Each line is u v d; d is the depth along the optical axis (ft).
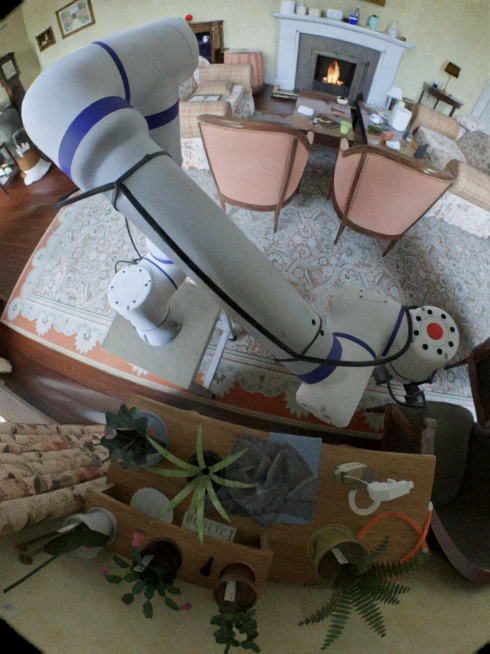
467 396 4.469
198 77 6.816
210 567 1.281
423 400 1.439
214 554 1.326
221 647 0.692
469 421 2.997
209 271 0.824
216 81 6.553
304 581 1.484
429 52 5.960
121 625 0.627
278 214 5.295
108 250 5.691
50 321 4.906
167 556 1.111
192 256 0.797
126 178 0.647
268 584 1.507
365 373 1.148
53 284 5.301
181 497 1.358
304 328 0.974
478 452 2.678
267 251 5.718
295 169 4.220
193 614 0.960
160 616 0.844
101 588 0.876
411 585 1.347
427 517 1.660
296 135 3.345
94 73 0.506
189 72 0.855
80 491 1.458
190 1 5.939
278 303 0.912
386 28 5.797
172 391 4.468
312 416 4.368
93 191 0.659
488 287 5.658
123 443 1.699
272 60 8.985
